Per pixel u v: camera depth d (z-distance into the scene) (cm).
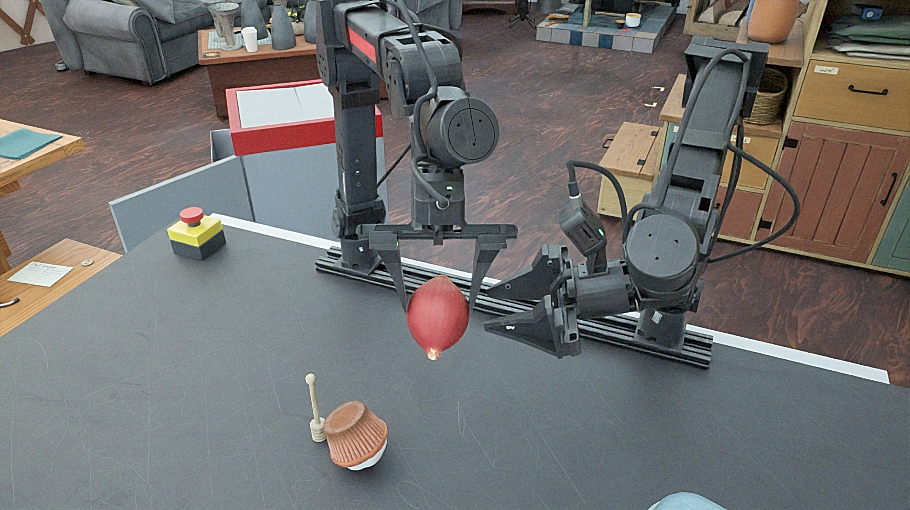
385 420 86.2
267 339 99.8
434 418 86.4
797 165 259.6
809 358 96.3
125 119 415.6
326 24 82.7
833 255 271.6
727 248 287.2
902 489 77.0
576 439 83.4
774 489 77.0
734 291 260.8
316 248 121.2
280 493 76.8
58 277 193.1
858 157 248.8
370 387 91.2
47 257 202.5
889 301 255.1
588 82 472.0
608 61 513.5
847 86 237.7
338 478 78.5
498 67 501.8
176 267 116.1
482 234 69.1
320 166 205.7
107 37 446.5
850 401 88.7
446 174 66.2
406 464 80.2
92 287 111.2
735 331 240.3
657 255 58.0
